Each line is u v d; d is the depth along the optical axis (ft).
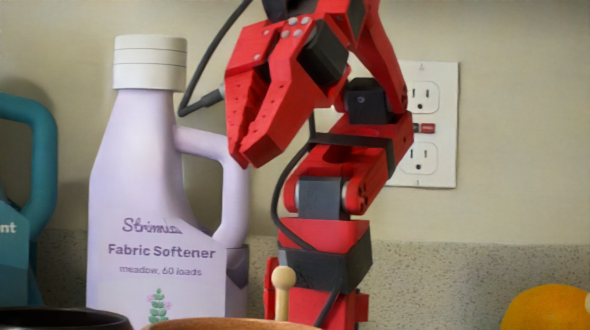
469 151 3.523
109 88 3.502
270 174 3.510
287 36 2.207
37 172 3.135
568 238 3.527
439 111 3.506
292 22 2.222
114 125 3.121
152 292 3.052
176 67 3.140
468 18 3.526
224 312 3.060
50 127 3.142
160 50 3.110
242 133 2.185
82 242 3.428
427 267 3.448
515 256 3.454
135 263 3.056
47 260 3.426
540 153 3.527
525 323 2.970
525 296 3.032
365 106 2.764
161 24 3.507
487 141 3.524
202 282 3.049
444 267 3.449
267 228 3.509
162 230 3.051
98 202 3.091
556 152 3.528
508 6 3.529
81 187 3.498
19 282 3.017
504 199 3.524
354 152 2.775
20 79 3.497
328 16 2.250
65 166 3.498
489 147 3.524
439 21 3.524
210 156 3.167
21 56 3.497
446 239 3.519
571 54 3.532
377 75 2.659
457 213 3.520
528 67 3.528
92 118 3.500
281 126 2.143
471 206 3.522
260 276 3.438
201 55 3.509
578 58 3.532
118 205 3.067
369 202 2.521
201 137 3.157
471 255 3.451
